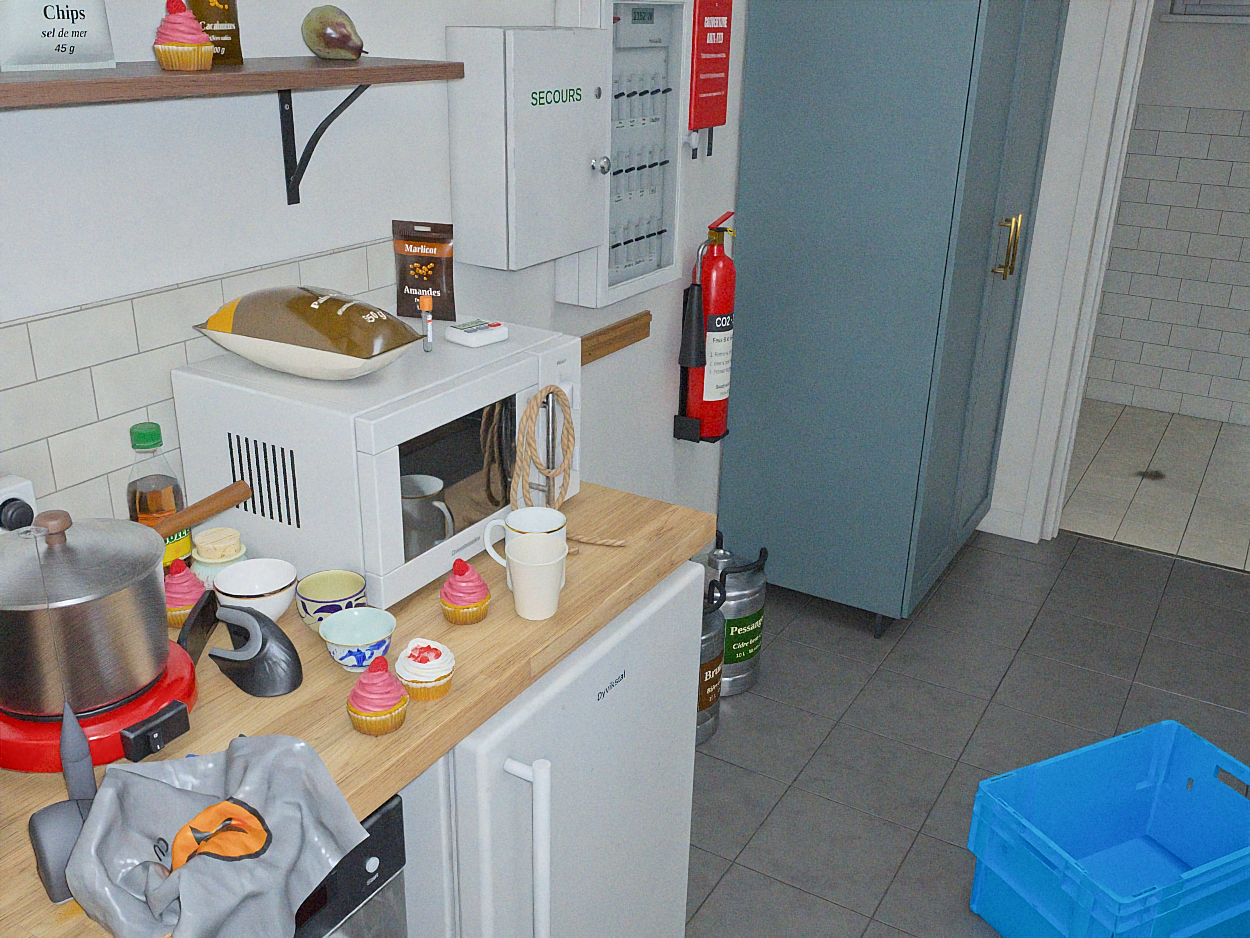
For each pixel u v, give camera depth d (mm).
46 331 1435
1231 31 4611
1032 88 3168
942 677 3076
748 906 2276
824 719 2881
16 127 1355
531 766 1367
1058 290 3580
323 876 1080
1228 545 3889
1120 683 3069
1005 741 2813
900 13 2694
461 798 1376
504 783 1387
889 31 2719
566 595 1540
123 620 1141
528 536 1490
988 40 2658
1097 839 2420
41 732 1136
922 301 2883
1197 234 4895
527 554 1498
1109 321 5185
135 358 1555
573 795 1554
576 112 2095
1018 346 3697
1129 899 1917
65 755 1080
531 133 1991
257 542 1548
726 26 2733
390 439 1400
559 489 1770
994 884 2213
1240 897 2107
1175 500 4240
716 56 2722
